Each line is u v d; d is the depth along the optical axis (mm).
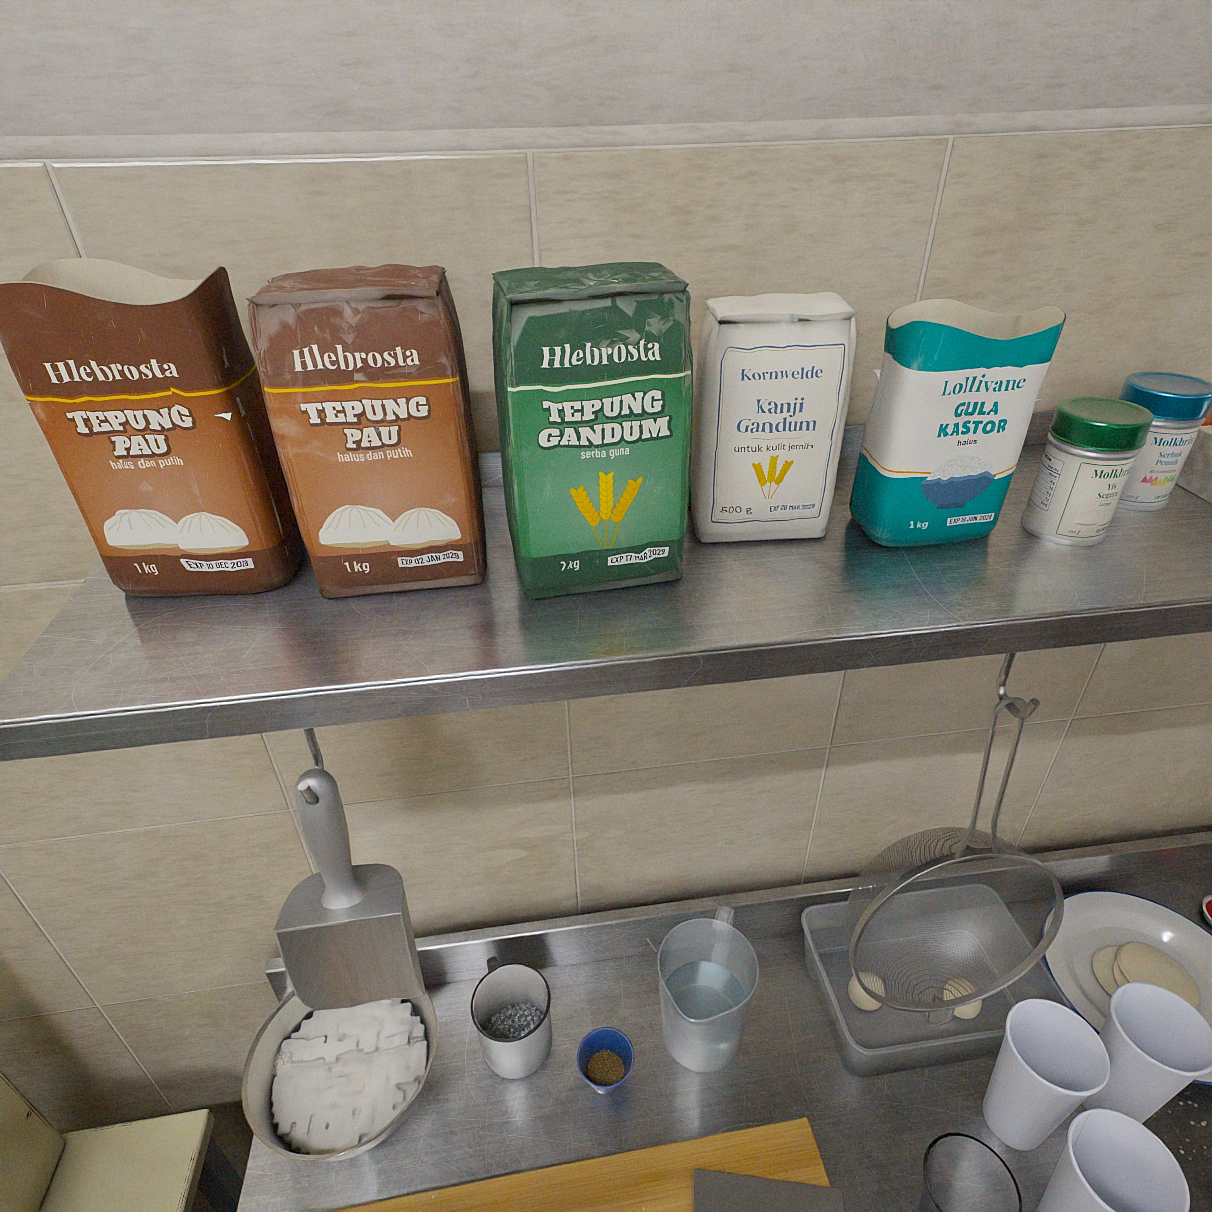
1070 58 537
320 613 491
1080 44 533
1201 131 571
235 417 448
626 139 525
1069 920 1022
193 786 782
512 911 973
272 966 921
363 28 473
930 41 519
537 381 417
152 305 407
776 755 882
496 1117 855
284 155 499
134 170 492
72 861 816
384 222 527
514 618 482
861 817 967
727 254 570
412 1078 841
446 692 444
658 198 543
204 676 440
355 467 450
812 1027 929
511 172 521
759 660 464
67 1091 1049
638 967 995
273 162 500
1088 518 532
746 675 470
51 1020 960
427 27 477
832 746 888
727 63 509
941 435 496
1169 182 588
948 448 503
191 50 468
